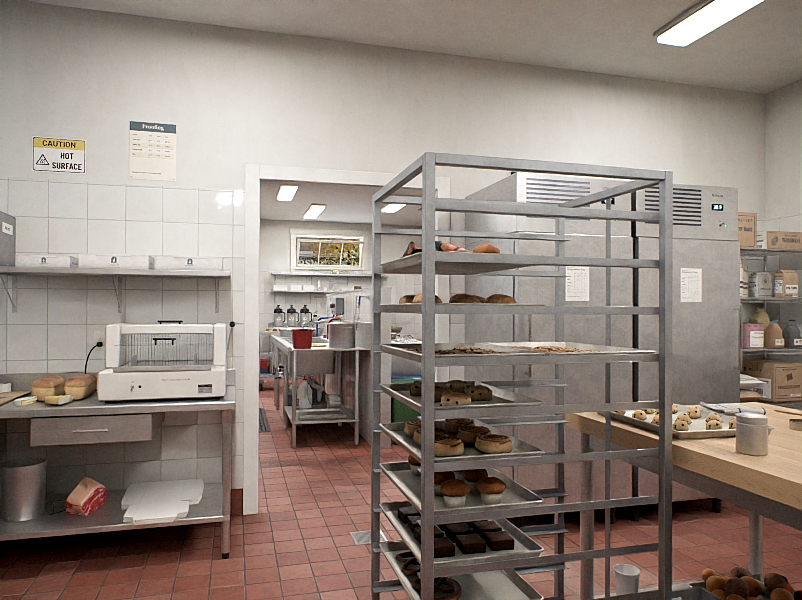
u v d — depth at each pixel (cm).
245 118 365.8
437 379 396.4
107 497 326.9
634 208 347.9
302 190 865.4
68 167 339.4
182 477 355.4
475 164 140.5
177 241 355.1
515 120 414.2
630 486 342.5
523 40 380.2
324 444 552.8
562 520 205.3
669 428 154.7
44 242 336.3
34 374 331.0
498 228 348.3
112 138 345.8
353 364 630.7
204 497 327.6
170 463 353.6
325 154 378.8
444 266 157.5
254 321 365.0
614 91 435.4
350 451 526.9
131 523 287.7
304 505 381.4
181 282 355.6
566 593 264.5
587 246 335.6
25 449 333.4
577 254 333.9
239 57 365.0
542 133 419.7
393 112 390.8
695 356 354.8
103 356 344.2
